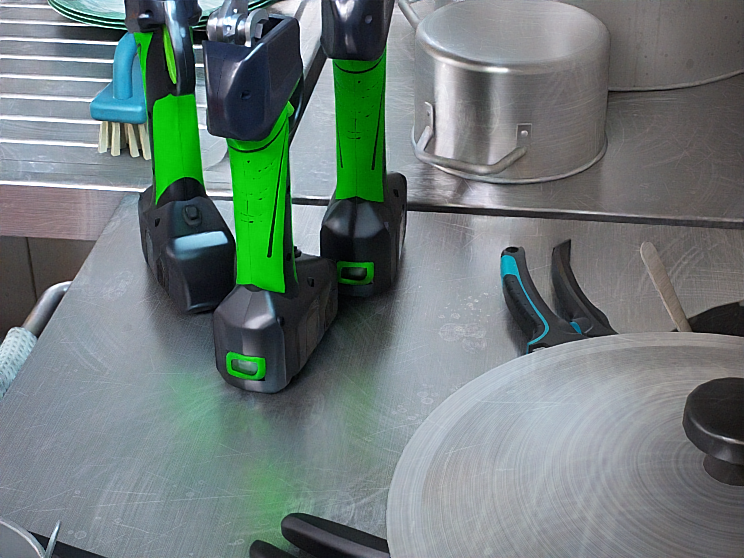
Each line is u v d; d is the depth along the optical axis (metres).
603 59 1.138
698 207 1.112
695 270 1.032
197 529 0.801
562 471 0.465
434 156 1.126
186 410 0.896
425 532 0.465
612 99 1.284
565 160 1.151
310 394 0.909
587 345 0.557
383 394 0.908
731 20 1.292
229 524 0.804
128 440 0.870
